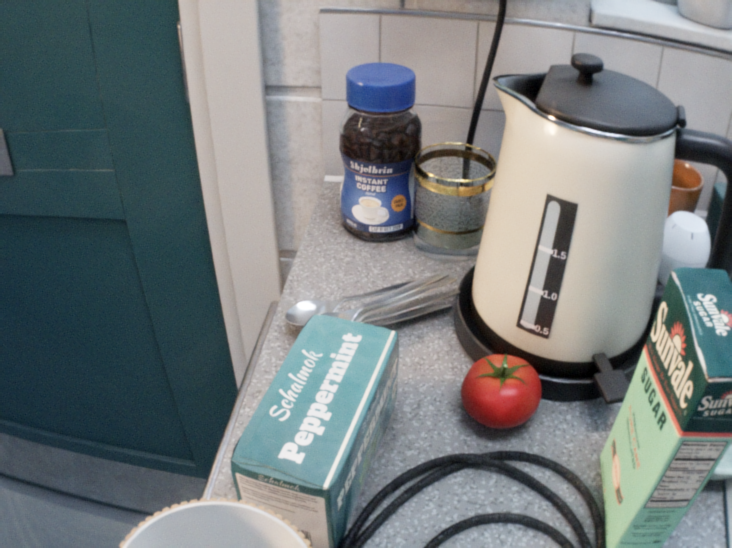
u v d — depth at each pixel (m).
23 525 1.345
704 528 0.390
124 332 1.028
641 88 0.428
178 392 1.082
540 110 0.411
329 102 0.703
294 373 0.416
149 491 1.316
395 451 0.462
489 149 0.711
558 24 0.608
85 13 0.684
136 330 1.021
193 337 0.992
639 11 0.605
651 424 0.340
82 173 0.830
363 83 0.569
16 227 0.923
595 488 0.428
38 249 0.945
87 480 1.345
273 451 0.367
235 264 0.857
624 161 0.395
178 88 0.736
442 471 0.440
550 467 0.441
